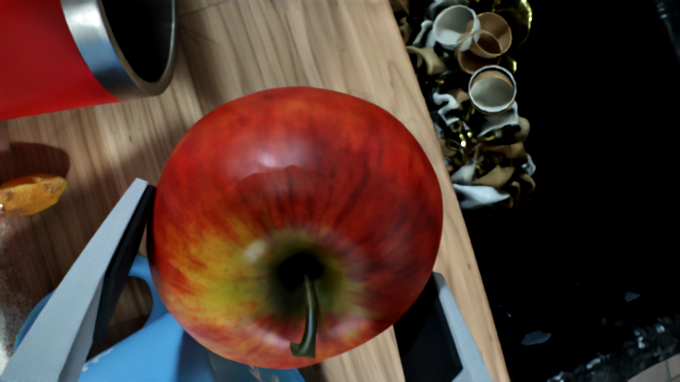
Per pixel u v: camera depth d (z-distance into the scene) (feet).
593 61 1.330
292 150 0.302
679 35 1.020
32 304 0.666
